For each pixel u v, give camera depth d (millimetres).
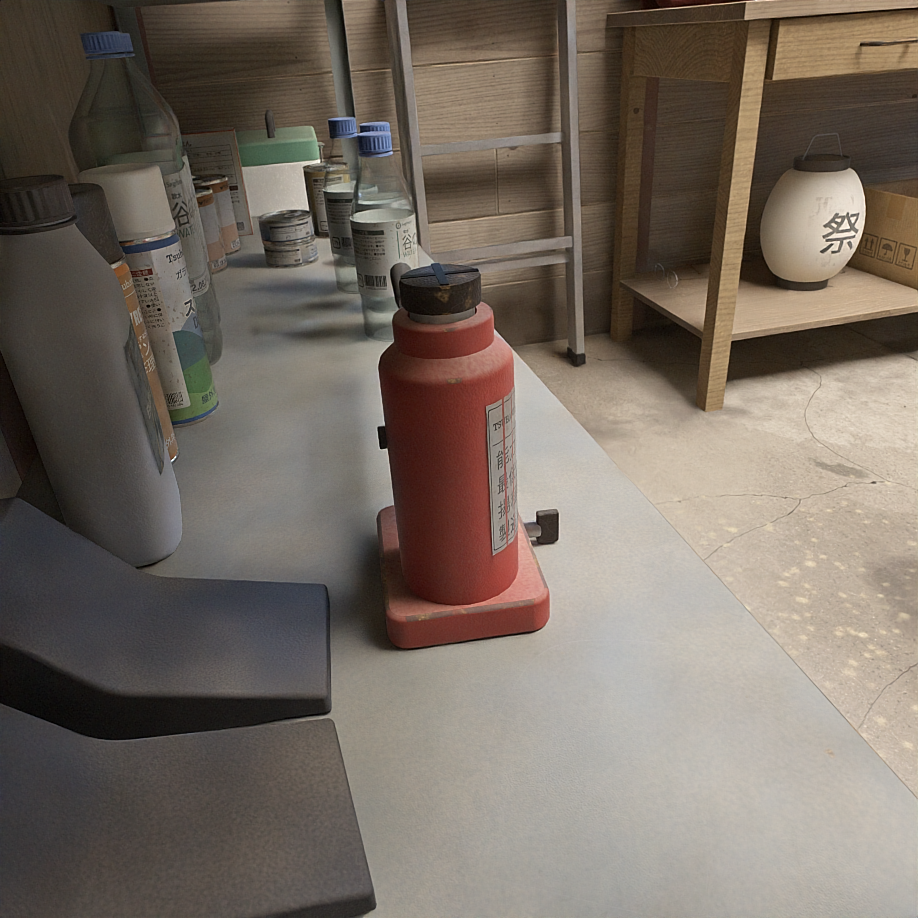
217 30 1633
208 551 499
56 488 449
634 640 403
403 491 381
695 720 355
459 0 1715
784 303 1802
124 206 576
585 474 554
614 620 417
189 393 656
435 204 1913
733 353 2013
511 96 1837
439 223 1939
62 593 364
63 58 1101
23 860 255
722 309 1609
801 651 1068
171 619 394
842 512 1353
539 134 1789
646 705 364
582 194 1993
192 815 297
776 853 297
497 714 365
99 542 465
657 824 310
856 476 1453
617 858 299
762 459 1530
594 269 2099
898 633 1086
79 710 347
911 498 1378
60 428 427
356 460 594
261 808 305
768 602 1160
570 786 328
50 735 303
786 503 1389
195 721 361
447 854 305
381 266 773
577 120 1761
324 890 278
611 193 2010
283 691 364
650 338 2145
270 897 273
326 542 499
